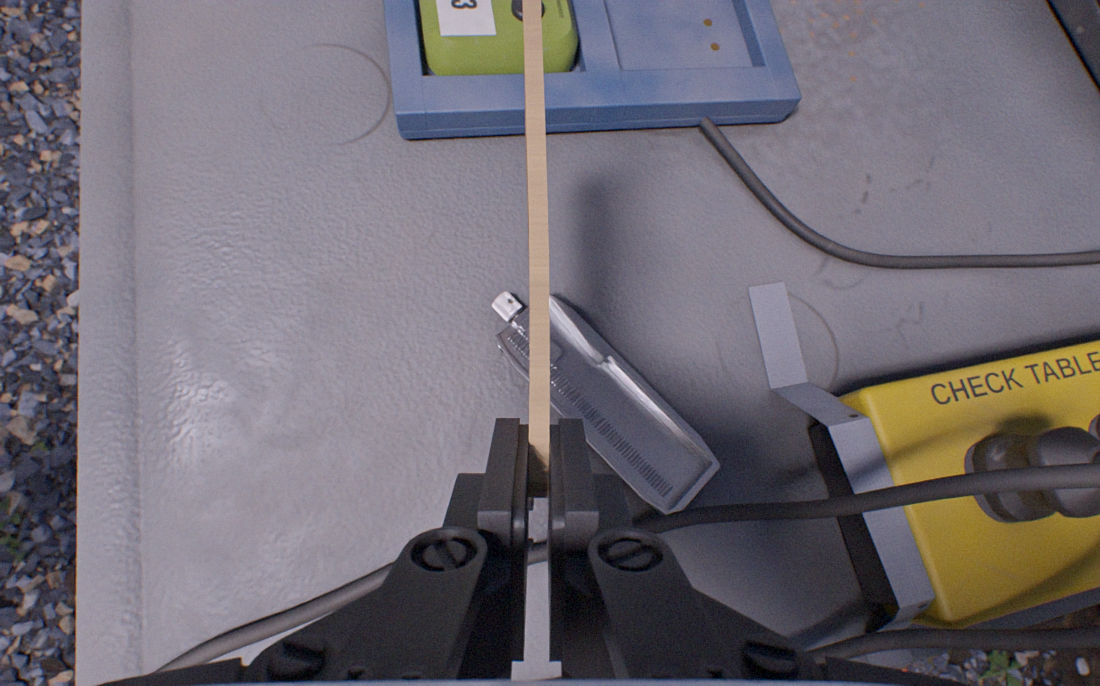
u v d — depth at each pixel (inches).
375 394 9.18
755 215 11.21
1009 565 8.28
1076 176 12.69
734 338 10.35
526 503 4.10
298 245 9.74
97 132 9.85
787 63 11.34
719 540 9.23
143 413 8.65
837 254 10.99
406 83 9.98
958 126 12.65
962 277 11.44
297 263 9.65
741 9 11.87
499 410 9.37
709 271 10.69
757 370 10.22
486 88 10.19
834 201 11.57
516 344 9.35
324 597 8.04
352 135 10.51
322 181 10.16
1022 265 11.29
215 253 9.50
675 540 9.14
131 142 9.93
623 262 10.50
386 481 8.81
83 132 9.88
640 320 10.20
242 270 9.48
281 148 10.24
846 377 10.42
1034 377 9.28
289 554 8.33
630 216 10.81
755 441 9.82
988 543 8.34
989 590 8.13
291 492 8.58
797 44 12.72
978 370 9.20
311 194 10.05
